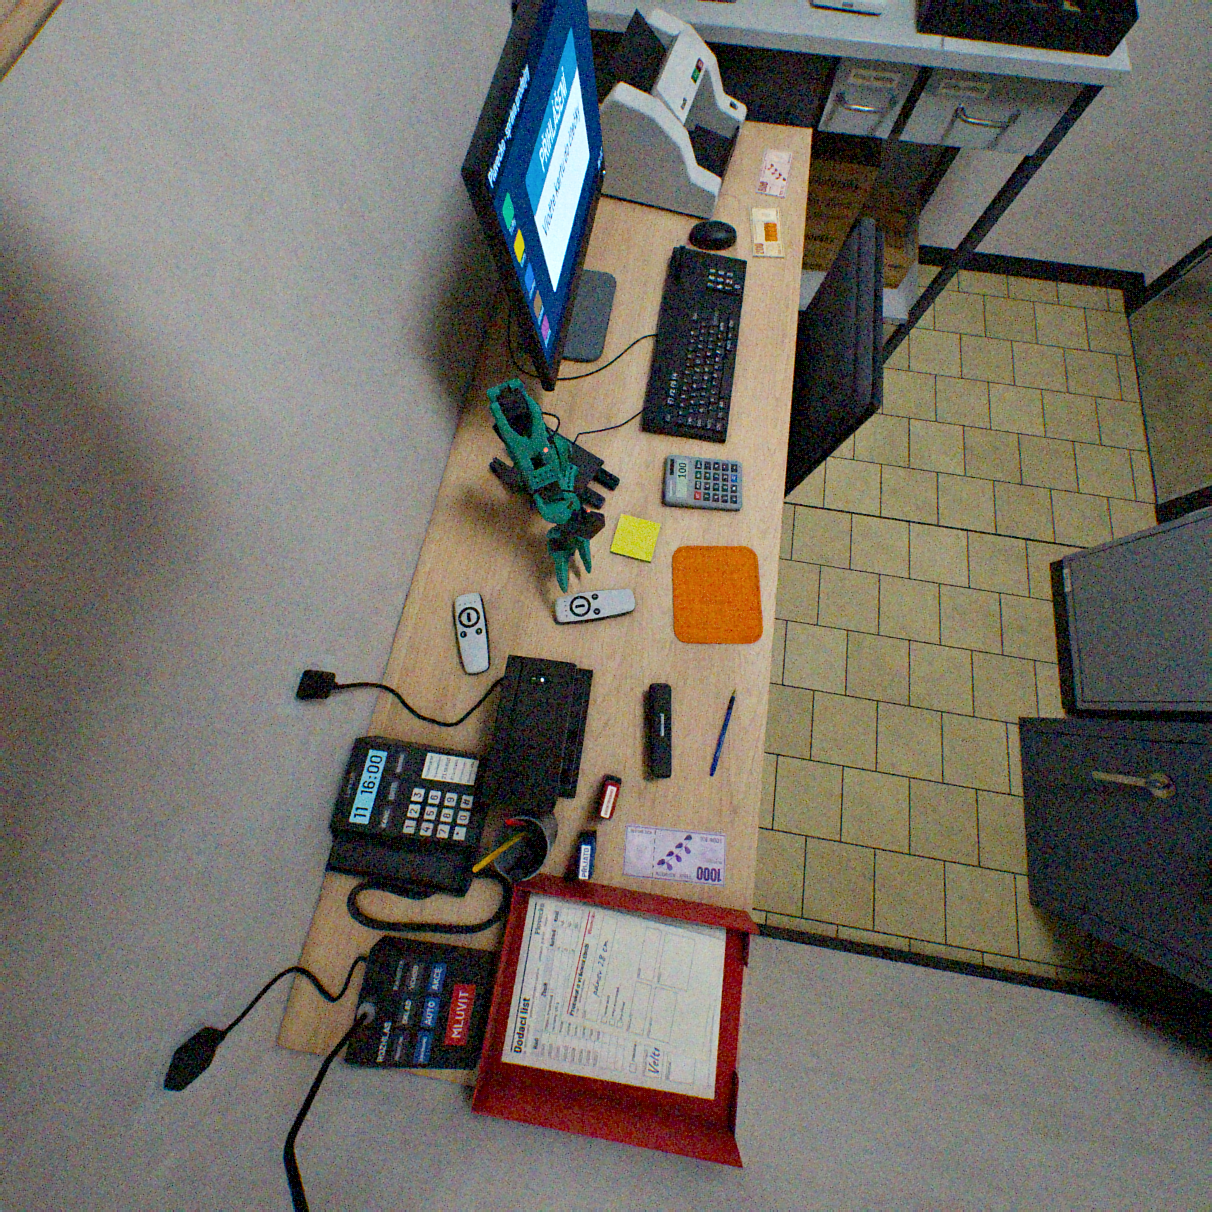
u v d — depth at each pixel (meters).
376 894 0.686
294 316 0.481
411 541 0.799
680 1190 0.548
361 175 0.543
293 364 0.489
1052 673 1.513
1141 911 1.066
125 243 0.327
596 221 1.035
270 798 0.558
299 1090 0.591
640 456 0.880
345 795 0.667
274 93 0.420
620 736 0.746
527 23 0.536
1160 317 1.758
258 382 0.451
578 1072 0.628
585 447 0.885
